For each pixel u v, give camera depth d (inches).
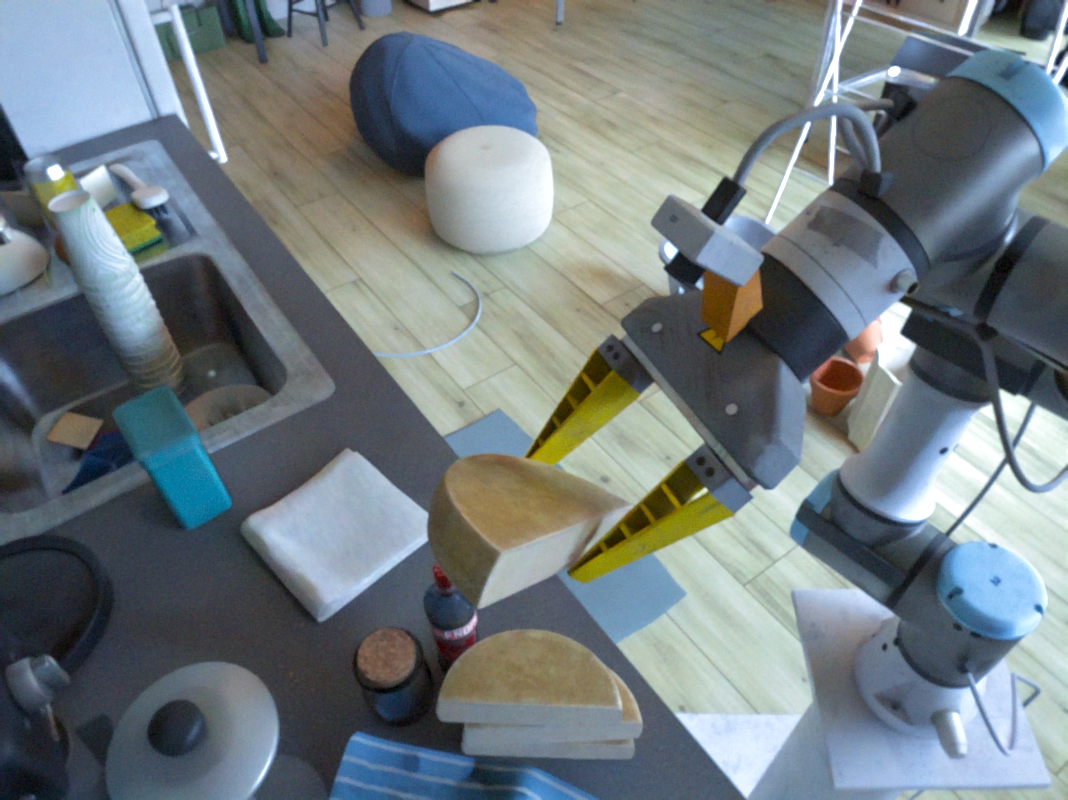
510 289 98.95
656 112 135.19
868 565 26.57
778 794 39.93
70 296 41.26
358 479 31.00
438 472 31.74
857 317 13.16
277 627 26.84
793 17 169.83
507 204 96.58
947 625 24.94
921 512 25.77
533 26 168.04
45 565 28.10
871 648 29.68
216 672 17.69
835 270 12.83
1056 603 64.95
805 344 13.21
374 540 28.97
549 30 165.98
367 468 31.36
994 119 12.12
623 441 79.90
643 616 65.06
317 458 32.44
